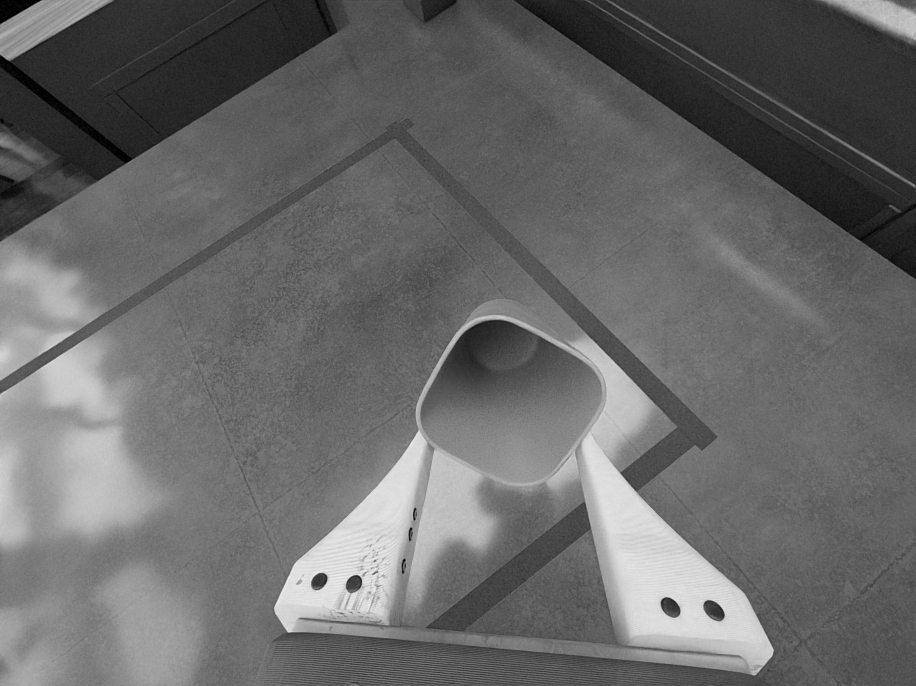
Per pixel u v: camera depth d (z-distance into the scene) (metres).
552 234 0.455
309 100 0.600
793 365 0.367
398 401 0.414
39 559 0.416
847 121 0.419
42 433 0.469
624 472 0.358
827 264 0.394
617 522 0.114
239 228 0.532
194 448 0.432
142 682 0.360
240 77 0.973
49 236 0.586
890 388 0.348
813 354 0.368
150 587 0.388
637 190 0.457
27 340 0.523
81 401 0.476
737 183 0.440
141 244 0.551
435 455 0.389
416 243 0.480
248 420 0.433
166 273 0.525
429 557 0.359
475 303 0.440
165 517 0.410
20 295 0.553
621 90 0.512
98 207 0.591
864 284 0.382
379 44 0.620
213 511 0.404
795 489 0.333
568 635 0.323
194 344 0.479
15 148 2.171
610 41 0.609
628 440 0.367
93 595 0.394
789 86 0.445
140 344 0.492
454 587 0.348
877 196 0.438
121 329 0.504
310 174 0.547
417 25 0.622
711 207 0.435
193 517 0.406
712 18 0.469
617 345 0.398
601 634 0.320
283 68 0.637
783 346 0.374
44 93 0.839
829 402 0.352
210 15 0.848
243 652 0.356
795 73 0.433
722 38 0.473
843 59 0.392
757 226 0.419
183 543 0.398
